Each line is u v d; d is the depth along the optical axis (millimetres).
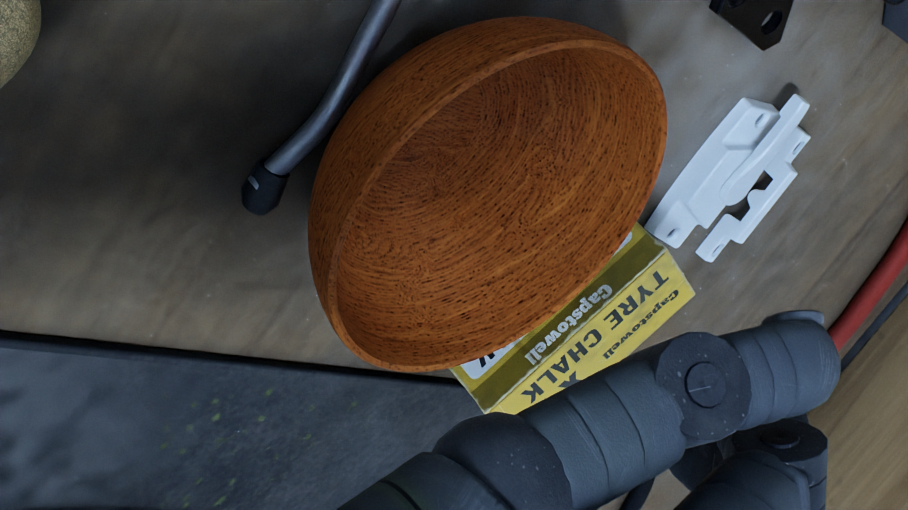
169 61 376
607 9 464
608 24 469
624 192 450
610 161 450
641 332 509
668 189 555
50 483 451
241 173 417
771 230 624
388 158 365
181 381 455
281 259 452
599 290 486
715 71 521
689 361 213
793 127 546
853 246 681
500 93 443
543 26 382
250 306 458
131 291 423
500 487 195
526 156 459
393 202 449
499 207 464
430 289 456
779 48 536
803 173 608
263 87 400
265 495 524
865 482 754
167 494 489
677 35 495
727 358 215
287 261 454
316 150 429
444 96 364
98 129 377
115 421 449
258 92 401
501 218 465
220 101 395
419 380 535
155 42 369
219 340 461
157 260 421
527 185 463
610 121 442
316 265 390
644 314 502
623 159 447
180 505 498
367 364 516
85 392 433
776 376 219
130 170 393
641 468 208
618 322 495
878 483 749
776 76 547
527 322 457
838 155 615
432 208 458
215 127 400
